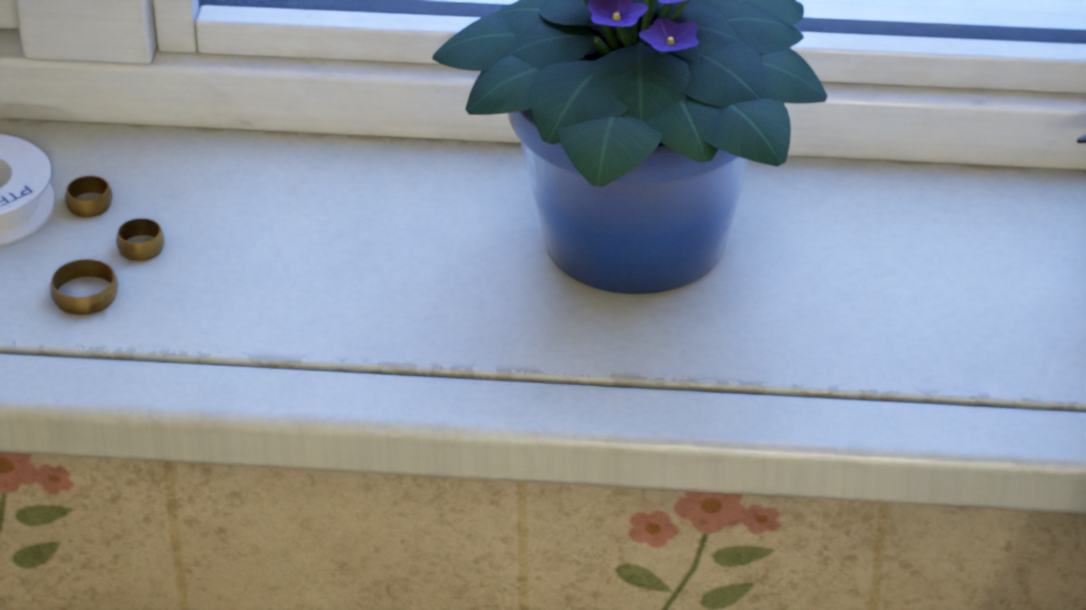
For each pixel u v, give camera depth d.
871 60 1.127
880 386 1.037
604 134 1.007
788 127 1.019
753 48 1.041
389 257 1.097
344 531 1.102
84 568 1.128
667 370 1.045
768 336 1.059
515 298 1.077
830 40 1.131
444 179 1.135
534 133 1.037
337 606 1.128
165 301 1.077
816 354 1.051
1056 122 1.125
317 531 1.104
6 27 1.162
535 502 1.084
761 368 1.045
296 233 1.109
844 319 1.066
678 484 1.025
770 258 1.095
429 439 1.023
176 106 1.159
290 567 1.117
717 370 1.044
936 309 1.070
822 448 1.013
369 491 1.088
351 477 1.084
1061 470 1.006
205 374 1.045
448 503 1.088
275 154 1.149
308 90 1.148
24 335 1.063
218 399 1.034
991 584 1.089
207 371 1.046
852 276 1.086
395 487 1.086
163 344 1.058
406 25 1.141
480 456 1.025
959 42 1.129
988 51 1.124
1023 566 1.081
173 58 1.153
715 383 1.039
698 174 1.032
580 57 1.036
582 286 1.082
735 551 1.090
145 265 1.094
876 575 1.091
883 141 1.138
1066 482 1.008
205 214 1.119
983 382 1.038
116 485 1.098
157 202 1.125
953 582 1.090
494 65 1.042
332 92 1.148
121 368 1.048
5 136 1.133
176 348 1.056
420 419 1.025
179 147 1.153
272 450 1.033
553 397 1.034
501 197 1.125
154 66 1.150
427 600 1.121
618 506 1.081
